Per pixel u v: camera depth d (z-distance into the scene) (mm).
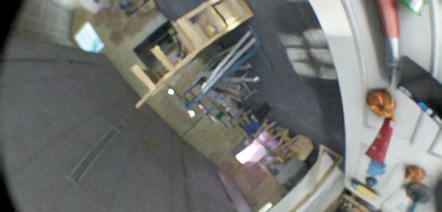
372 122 367
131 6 3939
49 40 1615
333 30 297
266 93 3053
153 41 6819
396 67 165
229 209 4232
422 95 96
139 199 1741
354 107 421
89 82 2346
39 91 747
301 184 2368
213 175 5985
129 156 2341
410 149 219
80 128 1472
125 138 2615
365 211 738
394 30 122
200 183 4282
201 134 6921
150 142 3583
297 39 1248
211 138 7193
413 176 203
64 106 1271
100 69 3224
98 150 1586
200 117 6639
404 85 127
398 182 311
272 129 4601
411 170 210
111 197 1275
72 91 1611
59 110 1124
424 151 154
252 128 4975
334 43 328
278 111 3242
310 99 1842
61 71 1405
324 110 1716
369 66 266
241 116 5823
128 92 4424
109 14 3602
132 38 4468
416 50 105
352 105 426
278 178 4021
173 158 4118
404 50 137
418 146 180
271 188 6257
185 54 1648
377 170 439
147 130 3929
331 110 1577
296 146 2913
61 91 1291
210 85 1734
